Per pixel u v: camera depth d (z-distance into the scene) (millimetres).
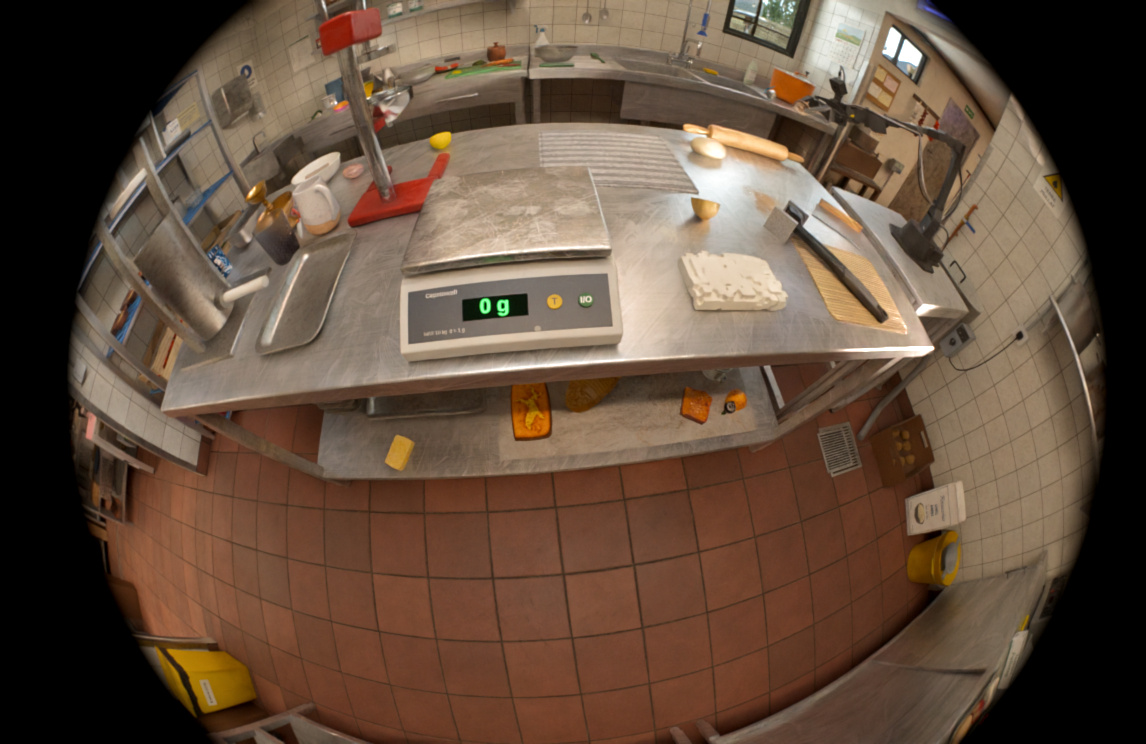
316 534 1001
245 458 1077
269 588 830
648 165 618
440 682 811
